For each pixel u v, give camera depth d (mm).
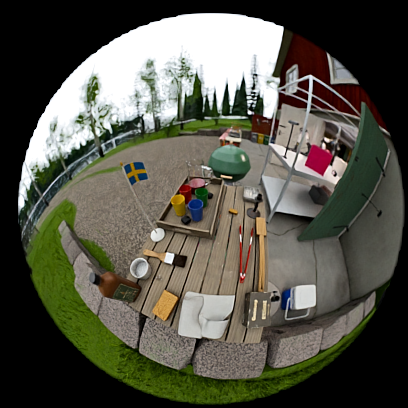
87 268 480
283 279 947
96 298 353
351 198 640
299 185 1830
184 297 343
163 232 547
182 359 224
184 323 254
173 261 442
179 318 290
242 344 297
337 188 635
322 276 851
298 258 1092
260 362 183
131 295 288
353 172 451
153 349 239
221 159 1012
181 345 291
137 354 181
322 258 1021
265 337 372
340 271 795
